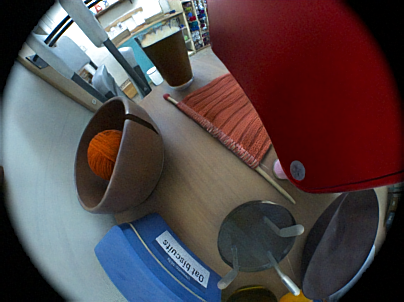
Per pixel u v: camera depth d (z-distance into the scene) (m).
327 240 0.053
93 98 0.332
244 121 0.136
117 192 0.065
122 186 0.068
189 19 1.008
